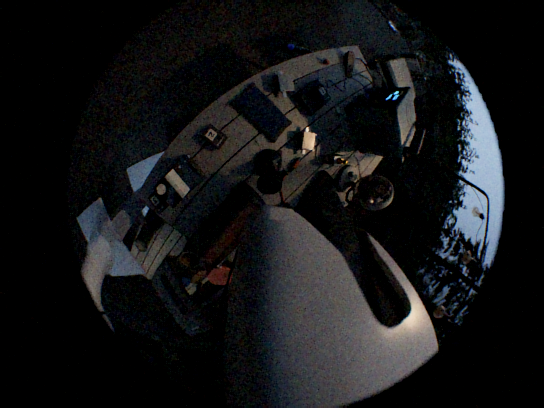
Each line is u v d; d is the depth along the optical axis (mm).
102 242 121
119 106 292
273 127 331
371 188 414
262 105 295
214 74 648
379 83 493
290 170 406
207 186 321
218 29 419
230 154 320
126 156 512
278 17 513
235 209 278
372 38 924
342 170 513
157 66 356
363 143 468
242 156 337
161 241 505
